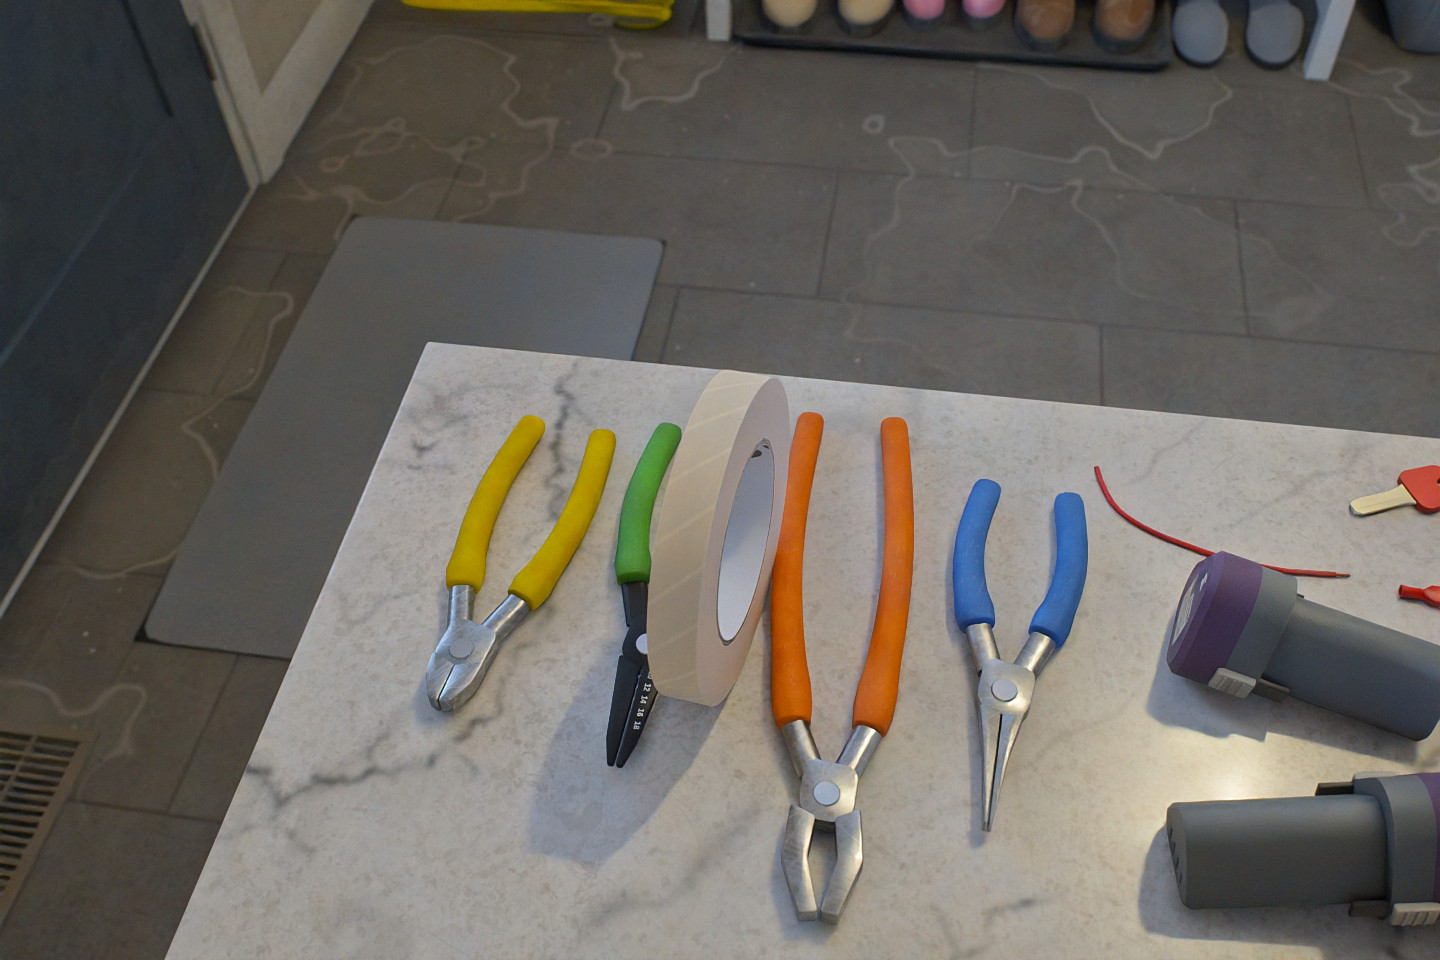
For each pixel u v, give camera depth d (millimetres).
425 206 2186
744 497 567
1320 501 617
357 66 2441
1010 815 525
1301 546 602
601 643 580
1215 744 542
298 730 557
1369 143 2221
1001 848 516
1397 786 472
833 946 494
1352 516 611
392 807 534
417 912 507
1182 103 2303
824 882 510
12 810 1539
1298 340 1943
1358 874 478
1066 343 1951
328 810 534
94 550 1763
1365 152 2206
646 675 558
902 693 560
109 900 1461
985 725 537
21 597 1719
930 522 616
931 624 581
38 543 1766
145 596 1714
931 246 2091
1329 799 483
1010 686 547
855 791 520
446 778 542
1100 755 540
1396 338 1939
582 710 559
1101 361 1928
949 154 2233
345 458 1840
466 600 583
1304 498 619
